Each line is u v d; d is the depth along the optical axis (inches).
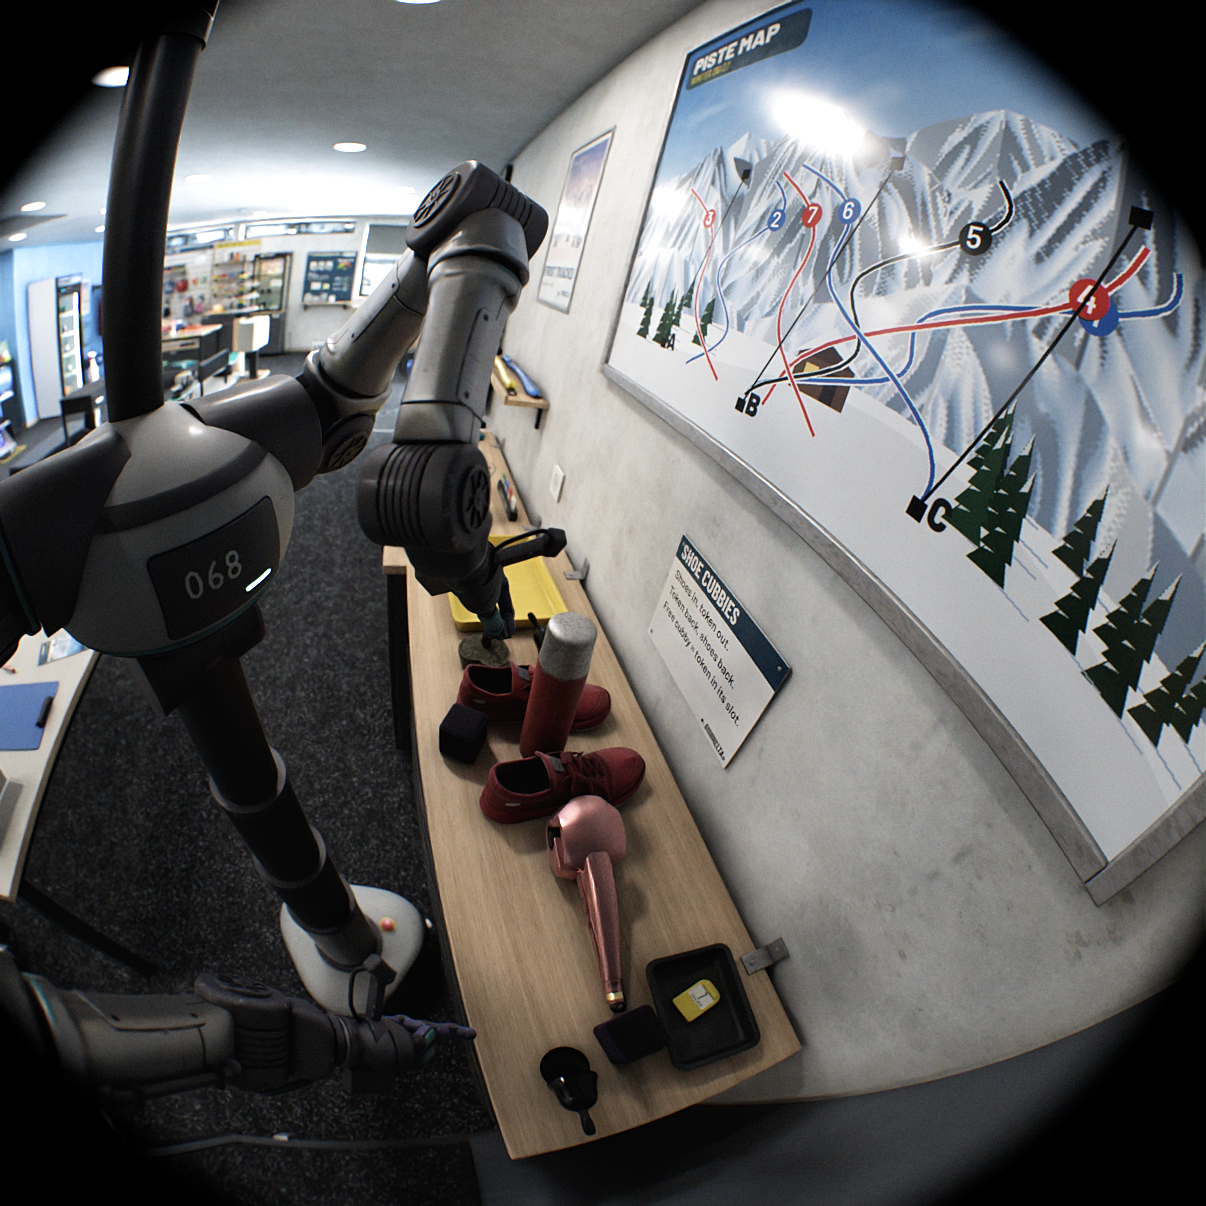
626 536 38.58
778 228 19.40
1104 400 7.43
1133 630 7.24
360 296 272.14
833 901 17.84
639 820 27.39
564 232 52.65
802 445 20.38
